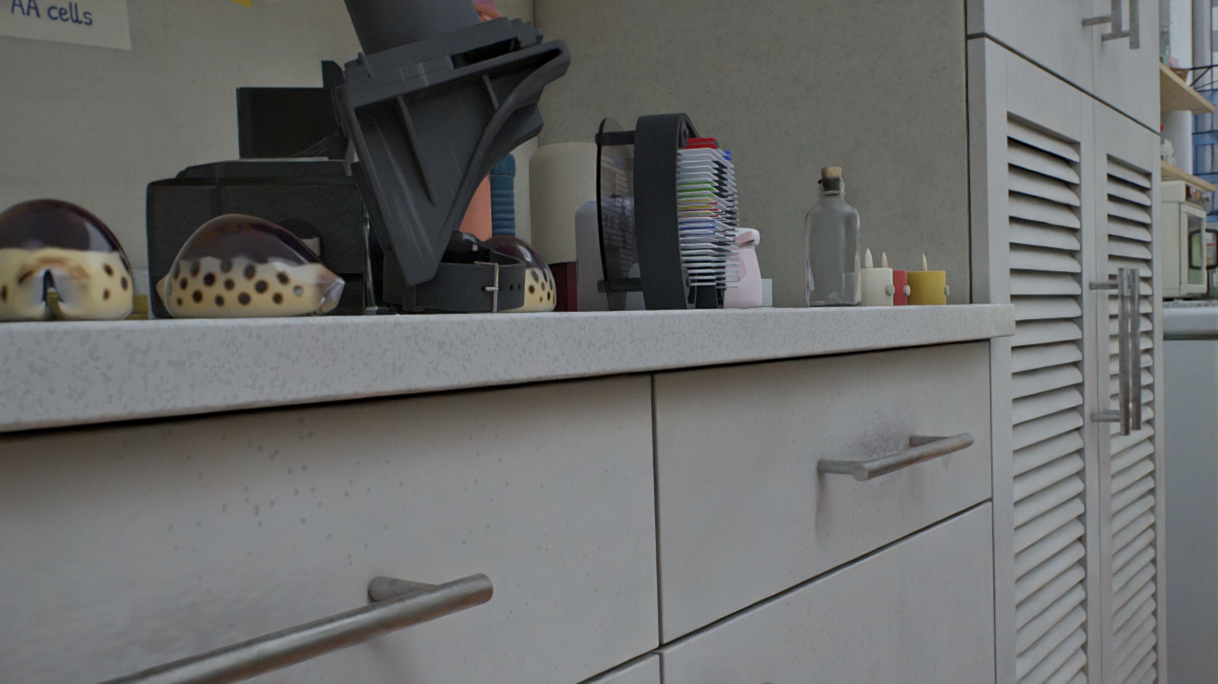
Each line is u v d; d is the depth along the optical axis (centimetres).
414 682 46.4
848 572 80.4
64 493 34.6
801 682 74.5
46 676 34.2
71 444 34.8
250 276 43.8
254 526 40.2
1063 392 129.7
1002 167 108.8
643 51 126.4
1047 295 126.2
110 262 38.4
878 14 110.4
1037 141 119.3
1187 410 216.6
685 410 63.1
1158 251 169.1
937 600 94.6
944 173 107.5
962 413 99.7
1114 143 146.4
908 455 78.5
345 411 43.5
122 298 38.7
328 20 110.2
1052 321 127.1
